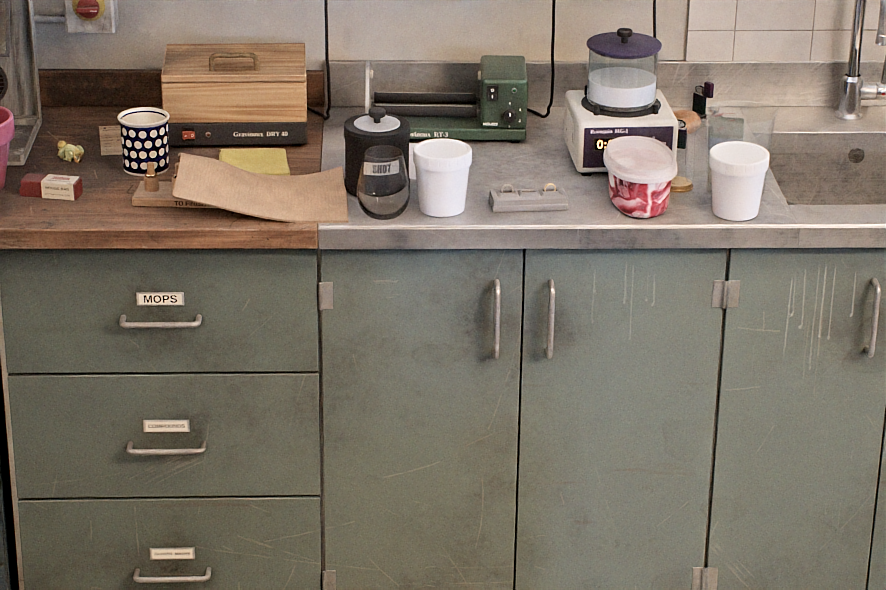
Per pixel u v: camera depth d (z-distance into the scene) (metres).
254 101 3.723
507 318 3.538
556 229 3.440
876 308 3.515
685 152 3.773
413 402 3.598
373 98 3.872
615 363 3.582
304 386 3.577
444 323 3.537
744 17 3.939
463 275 3.501
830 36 3.962
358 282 3.499
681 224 3.451
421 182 3.460
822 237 3.466
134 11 3.899
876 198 3.931
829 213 3.513
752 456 3.669
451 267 3.494
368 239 3.435
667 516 3.714
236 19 3.912
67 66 3.938
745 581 3.777
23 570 3.706
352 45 3.942
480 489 3.676
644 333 3.560
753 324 3.561
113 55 3.932
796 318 3.560
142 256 3.464
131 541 3.691
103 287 3.484
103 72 3.923
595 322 3.548
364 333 3.539
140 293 3.490
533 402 3.608
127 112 3.642
